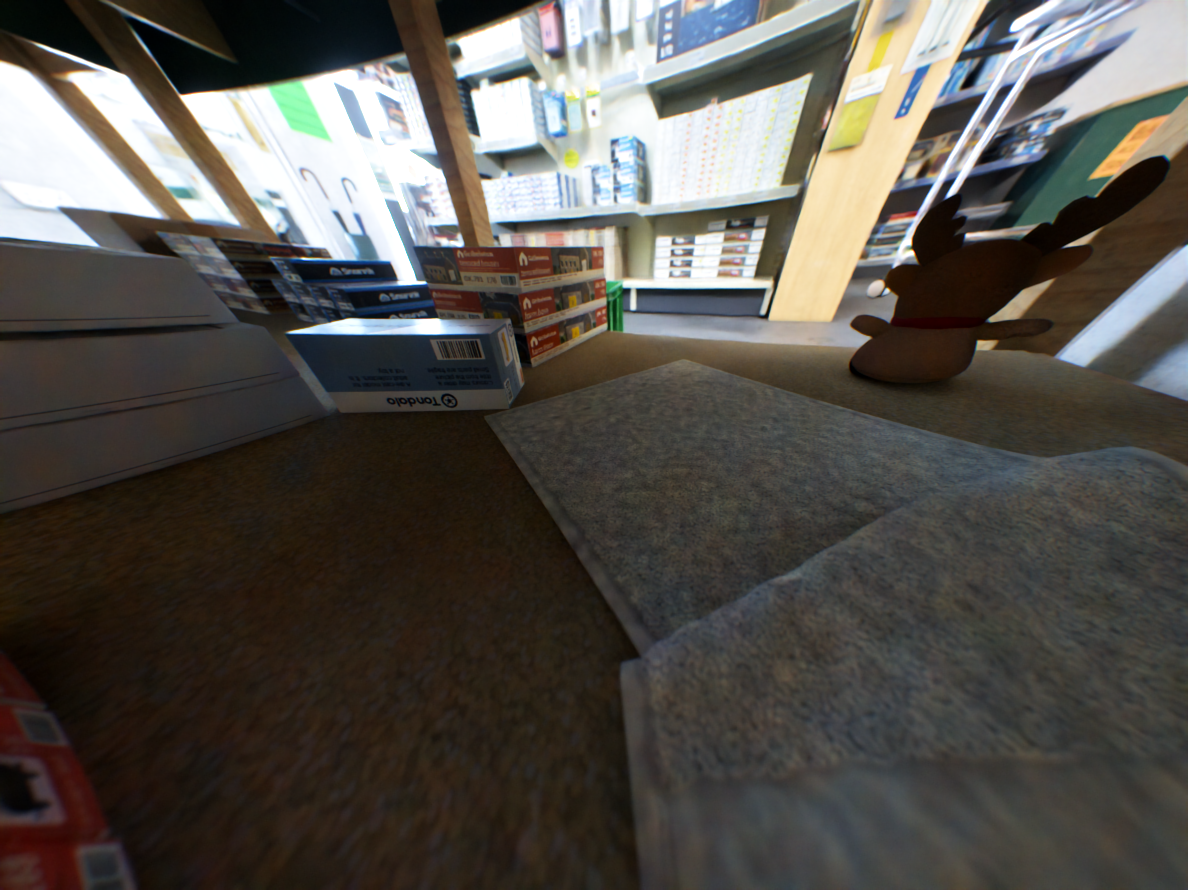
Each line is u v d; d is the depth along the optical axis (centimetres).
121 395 25.3
